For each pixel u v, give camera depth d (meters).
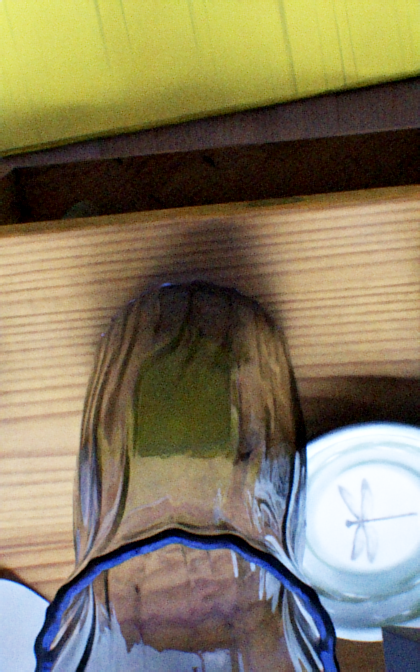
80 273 0.418
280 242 0.415
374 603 0.445
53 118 0.460
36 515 0.446
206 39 0.452
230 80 0.456
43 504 0.445
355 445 0.426
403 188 0.428
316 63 0.455
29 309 0.422
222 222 0.413
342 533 0.441
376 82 1.110
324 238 0.415
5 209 0.991
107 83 0.456
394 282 0.420
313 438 0.438
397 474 0.433
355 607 0.444
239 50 0.453
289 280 0.420
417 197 0.412
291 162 1.056
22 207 1.066
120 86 0.457
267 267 0.418
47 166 1.055
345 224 0.414
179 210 0.430
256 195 1.065
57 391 0.431
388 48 0.453
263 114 1.130
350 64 0.455
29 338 0.425
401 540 0.442
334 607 0.442
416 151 1.054
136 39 0.451
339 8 0.449
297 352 0.428
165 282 0.419
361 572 0.445
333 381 0.431
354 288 0.421
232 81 0.456
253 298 0.422
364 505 0.437
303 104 1.127
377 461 0.431
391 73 0.456
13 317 0.423
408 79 1.121
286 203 0.421
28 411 0.434
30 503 0.445
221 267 0.418
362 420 0.436
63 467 0.441
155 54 0.453
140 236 0.414
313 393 0.433
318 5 0.448
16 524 0.447
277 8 0.448
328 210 0.413
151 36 0.451
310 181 1.062
